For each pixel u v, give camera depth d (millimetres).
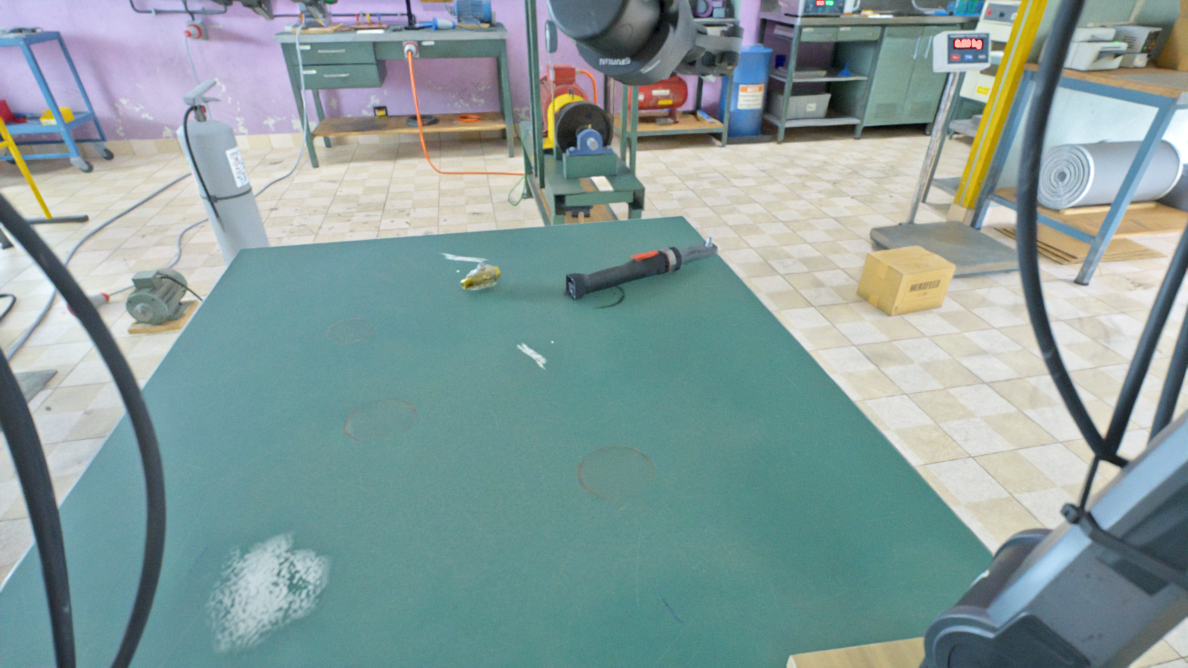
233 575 460
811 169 4089
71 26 3841
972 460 1720
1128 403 242
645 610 438
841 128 5085
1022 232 211
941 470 1686
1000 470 1687
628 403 641
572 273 826
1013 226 3214
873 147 4577
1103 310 2462
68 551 478
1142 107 3053
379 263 929
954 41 2578
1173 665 1222
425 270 910
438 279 884
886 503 525
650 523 505
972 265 2625
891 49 4400
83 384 2000
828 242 3037
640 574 463
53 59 3912
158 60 4032
